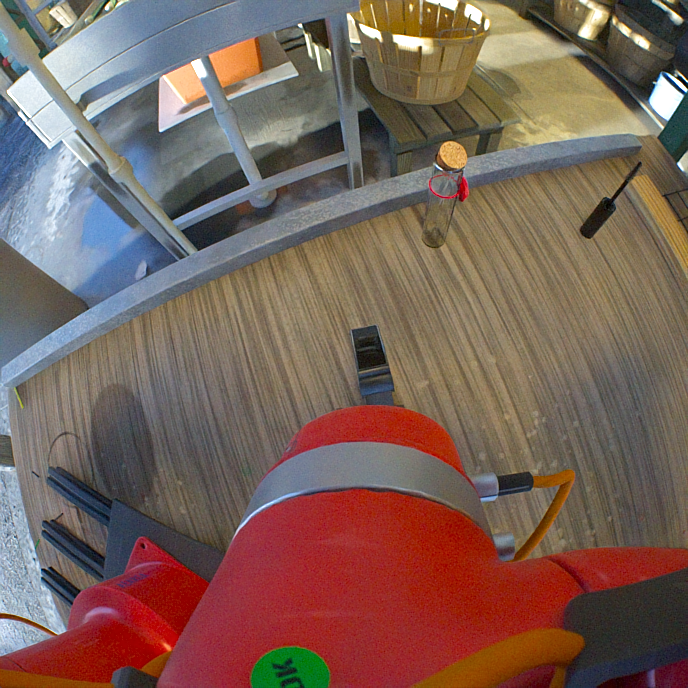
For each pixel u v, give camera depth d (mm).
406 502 73
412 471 85
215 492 276
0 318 733
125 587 171
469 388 280
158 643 150
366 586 51
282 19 496
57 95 384
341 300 309
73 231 1417
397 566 56
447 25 934
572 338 281
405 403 282
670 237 273
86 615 157
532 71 1441
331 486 79
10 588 962
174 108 1163
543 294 294
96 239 1370
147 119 1583
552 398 270
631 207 309
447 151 208
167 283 306
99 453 294
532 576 52
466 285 302
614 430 256
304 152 1358
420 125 1003
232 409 293
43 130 464
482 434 270
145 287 308
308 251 324
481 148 1216
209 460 284
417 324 297
